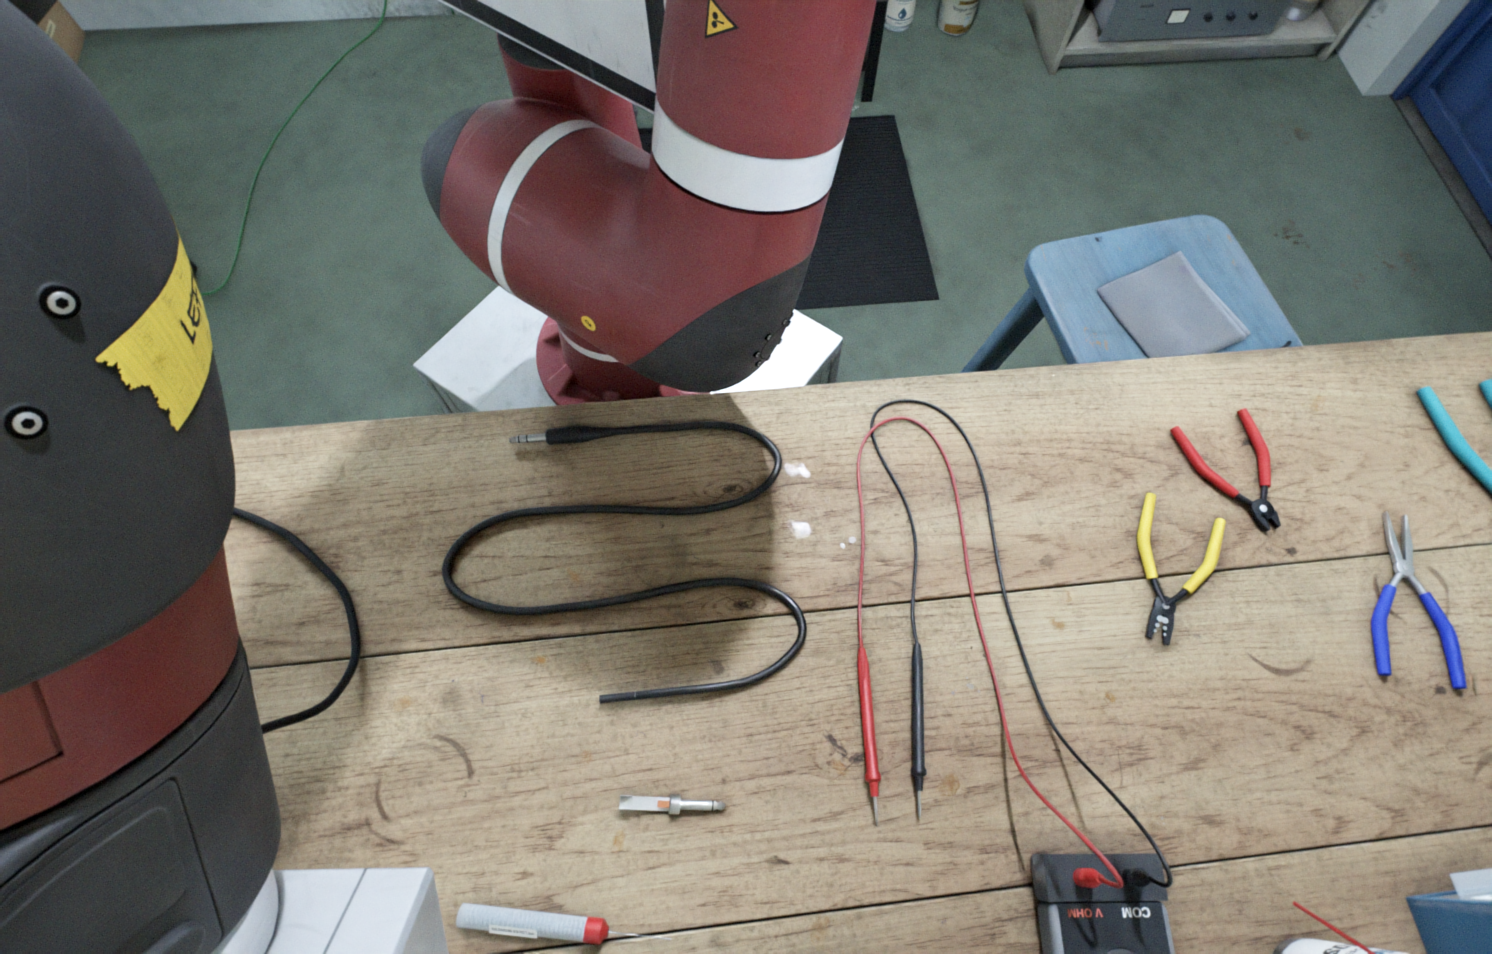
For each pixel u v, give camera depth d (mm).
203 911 155
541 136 523
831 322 1819
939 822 549
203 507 139
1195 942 522
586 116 576
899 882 532
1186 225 1115
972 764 565
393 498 638
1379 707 590
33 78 112
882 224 1943
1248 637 610
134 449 123
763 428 675
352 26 2193
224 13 2155
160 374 127
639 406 680
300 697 572
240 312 1785
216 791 154
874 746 560
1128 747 573
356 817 540
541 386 888
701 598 611
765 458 663
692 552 626
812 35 371
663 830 542
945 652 599
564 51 522
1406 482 671
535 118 534
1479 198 2009
